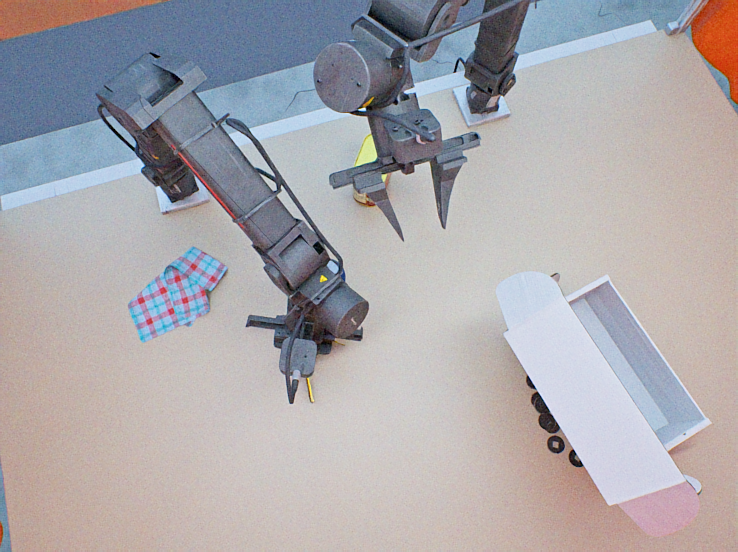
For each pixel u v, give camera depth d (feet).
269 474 2.720
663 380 2.690
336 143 3.324
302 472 2.725
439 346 2.938
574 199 3.229
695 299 3.044
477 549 2.627
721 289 3.065
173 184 2.969
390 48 1.647
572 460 2.757
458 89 3.412
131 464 2.725
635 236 3.160
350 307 2.234
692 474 2.751
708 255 3.129
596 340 2.952
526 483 2.725
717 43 3.443
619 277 3.079
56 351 2.897
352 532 2.642
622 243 3.145
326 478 2.718
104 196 3.188
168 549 2.607
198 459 2.737
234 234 3.125
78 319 2.954
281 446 2.763
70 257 3.065
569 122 3.398
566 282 3.064
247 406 2.823
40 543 2.606
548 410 2.820
